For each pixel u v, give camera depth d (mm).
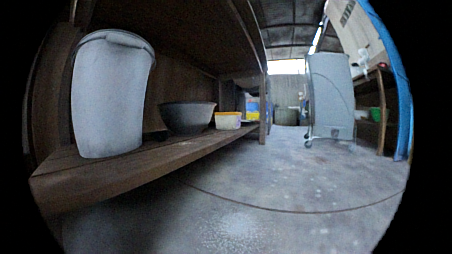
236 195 347
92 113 118
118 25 241
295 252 95
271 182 404
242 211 267
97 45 86
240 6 286
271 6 1224
